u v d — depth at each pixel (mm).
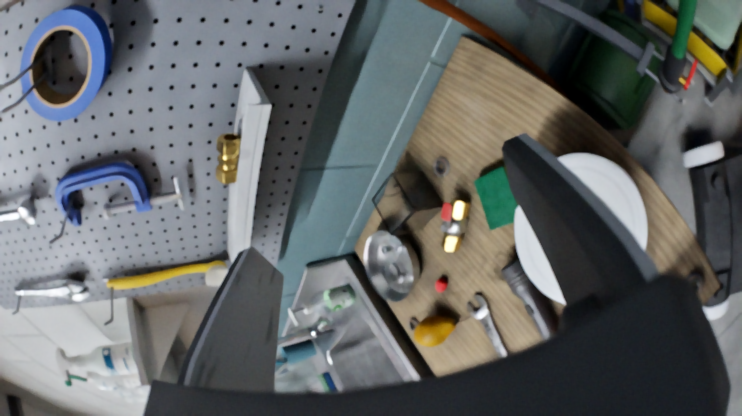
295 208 528
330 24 283
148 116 243
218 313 73
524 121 348
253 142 242
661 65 202
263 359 81
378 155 539
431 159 502
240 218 300
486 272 431
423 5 336
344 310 780
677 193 550
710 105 341
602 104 489
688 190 503
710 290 121
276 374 903
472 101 414
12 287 185
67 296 275
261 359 80
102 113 201
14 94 95
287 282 716
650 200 209
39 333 297
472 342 459
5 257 159
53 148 174
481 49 378
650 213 210
